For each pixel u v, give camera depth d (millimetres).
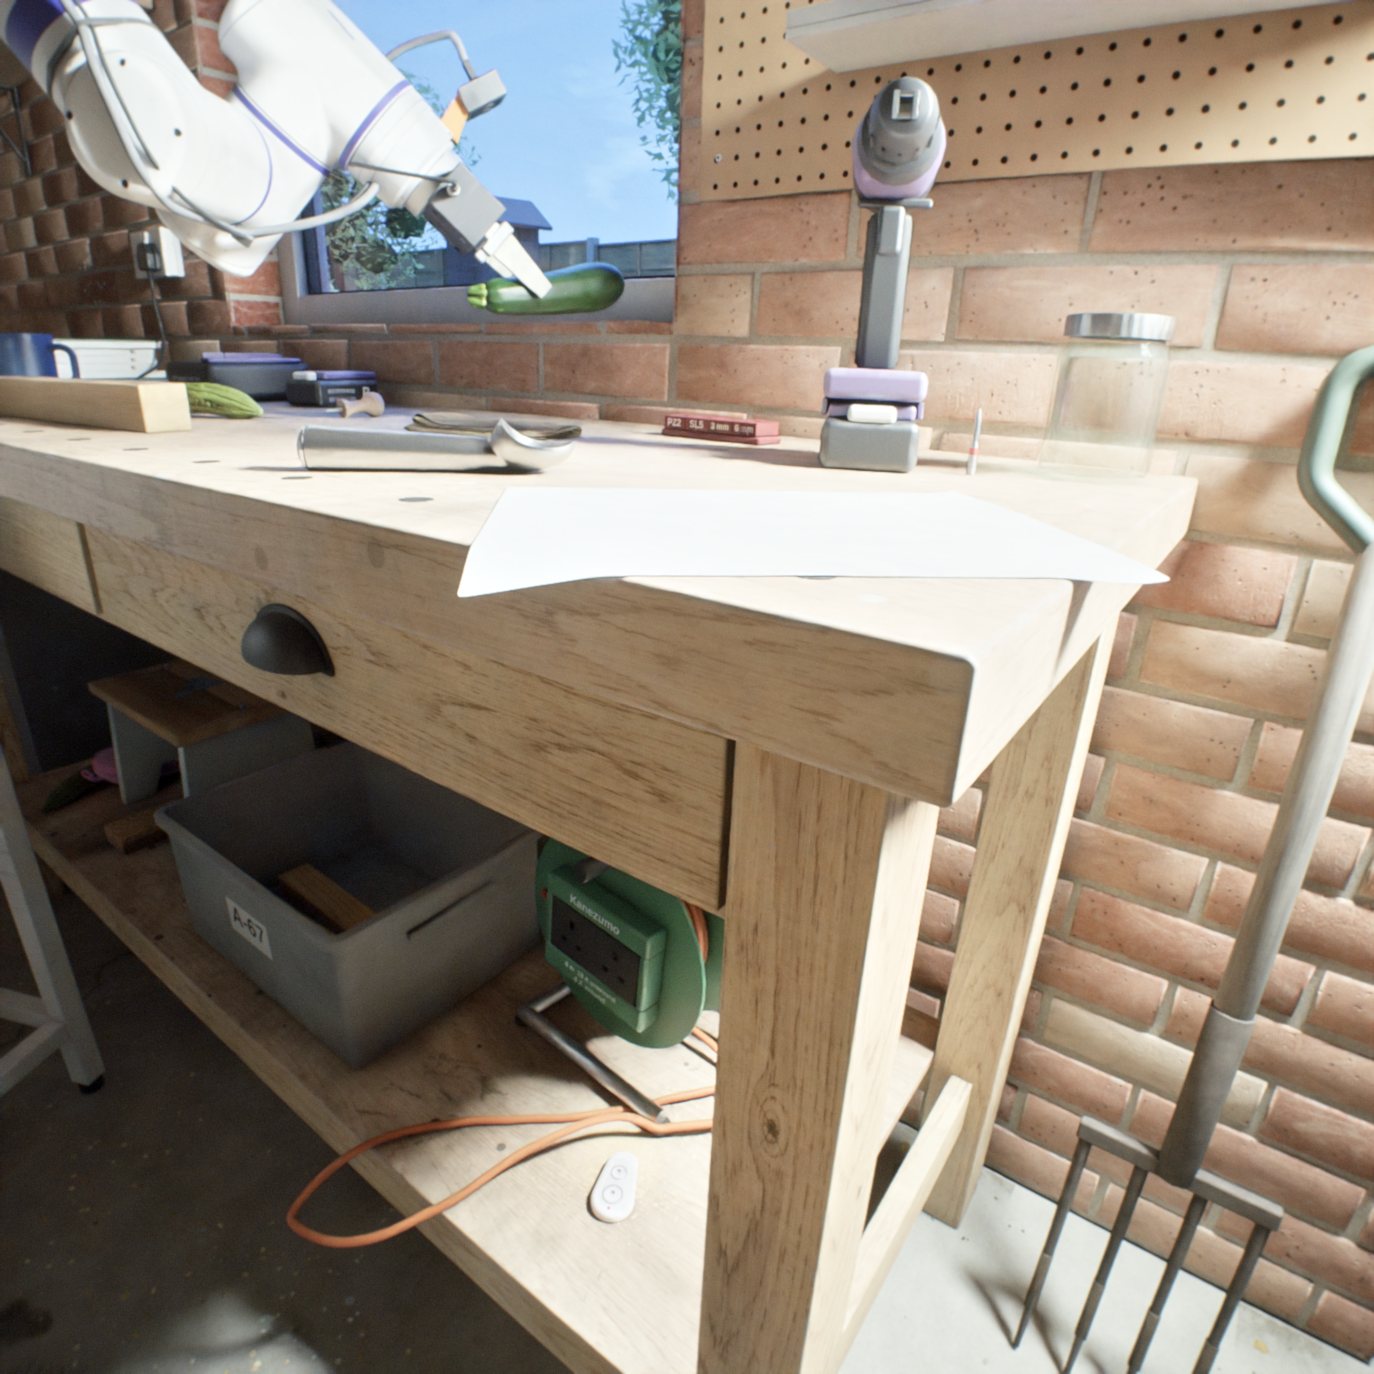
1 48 1567
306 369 1312
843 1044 354
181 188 602
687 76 864
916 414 630
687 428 840
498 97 763
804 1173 392
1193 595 725
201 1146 1025
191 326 1629
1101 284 699
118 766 1316
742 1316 459
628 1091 816
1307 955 752
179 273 1577
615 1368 605
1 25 560
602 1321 634
